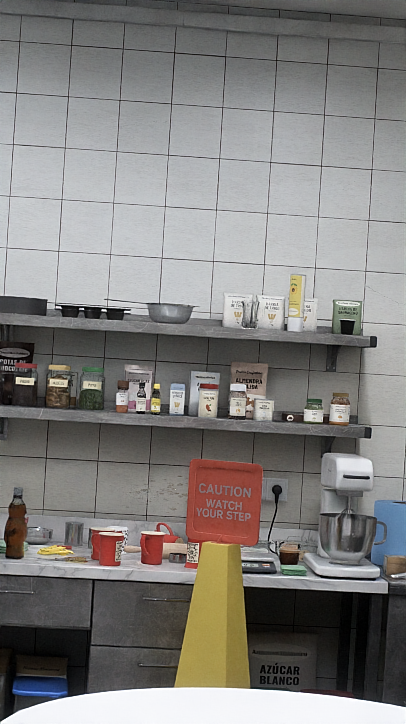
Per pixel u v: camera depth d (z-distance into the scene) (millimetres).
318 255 6109
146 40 6059
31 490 6034
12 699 6032
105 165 6050
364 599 6054
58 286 6039
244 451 6091
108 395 6053
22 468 6032
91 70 6045
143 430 6063
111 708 3703
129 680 5374
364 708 3872
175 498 6073
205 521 4924
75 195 6042
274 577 5396
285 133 6098
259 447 6094
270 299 5956
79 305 6045
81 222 6044
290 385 6102
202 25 6034
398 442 6132
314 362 6109
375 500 6127
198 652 4835
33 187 6031
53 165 6036
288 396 6102
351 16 6115
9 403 5908
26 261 6030
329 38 6101
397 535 5881
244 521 4862
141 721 3587
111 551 5399
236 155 6085
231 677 4817
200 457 6079
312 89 6105
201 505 4932
